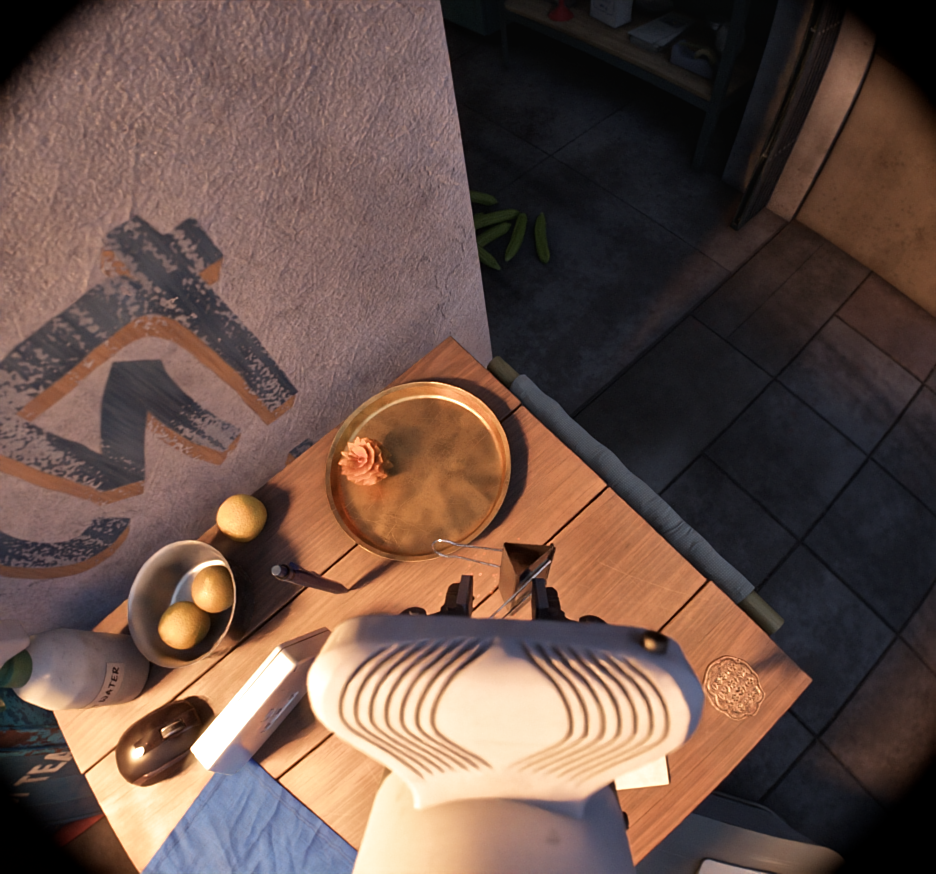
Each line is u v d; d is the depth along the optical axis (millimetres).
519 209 1579
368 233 416
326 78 298
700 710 105
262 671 359
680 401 1259
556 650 111
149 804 396
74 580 456
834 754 913
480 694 105
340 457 499
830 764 905
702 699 105
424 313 547
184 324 357
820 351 1260
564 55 1888
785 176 1339
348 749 399
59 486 371
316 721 411
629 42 1476
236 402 450
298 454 571
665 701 103
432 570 448
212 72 252
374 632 117
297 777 395
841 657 983
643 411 1262
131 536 473
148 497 454
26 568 399
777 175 1324
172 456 440
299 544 474
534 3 1638
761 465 1169
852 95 1028
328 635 415
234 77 262
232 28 242
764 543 1101
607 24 1532
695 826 676
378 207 403
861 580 1035
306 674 388
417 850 101
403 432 504
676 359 1305
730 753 360
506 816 105
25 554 391
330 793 387
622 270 1436
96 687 377
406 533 463
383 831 113
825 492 1121
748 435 1201
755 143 1343
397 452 496
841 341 1263
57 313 285
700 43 1440
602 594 421
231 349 402
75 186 245
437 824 106
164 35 223
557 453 475
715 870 638
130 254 293
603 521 445
